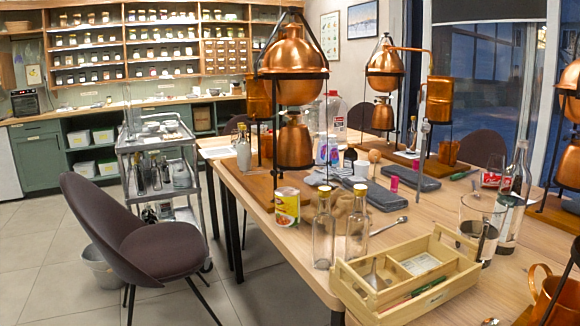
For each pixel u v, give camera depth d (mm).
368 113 3258
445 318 538
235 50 3816
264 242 2211
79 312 1420
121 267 1053
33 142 2713
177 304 1567
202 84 3984
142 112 3202
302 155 1054
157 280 1113
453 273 663
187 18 3659
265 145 1519
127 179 1794
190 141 1586
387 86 1608
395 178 1134
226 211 1749
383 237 846
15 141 2609
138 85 3605
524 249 735
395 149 1682
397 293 590
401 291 594
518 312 522
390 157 1549
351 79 3620
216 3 3771
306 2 4228
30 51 2778
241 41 3819
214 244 2176
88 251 1659
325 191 660
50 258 1863
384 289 609
